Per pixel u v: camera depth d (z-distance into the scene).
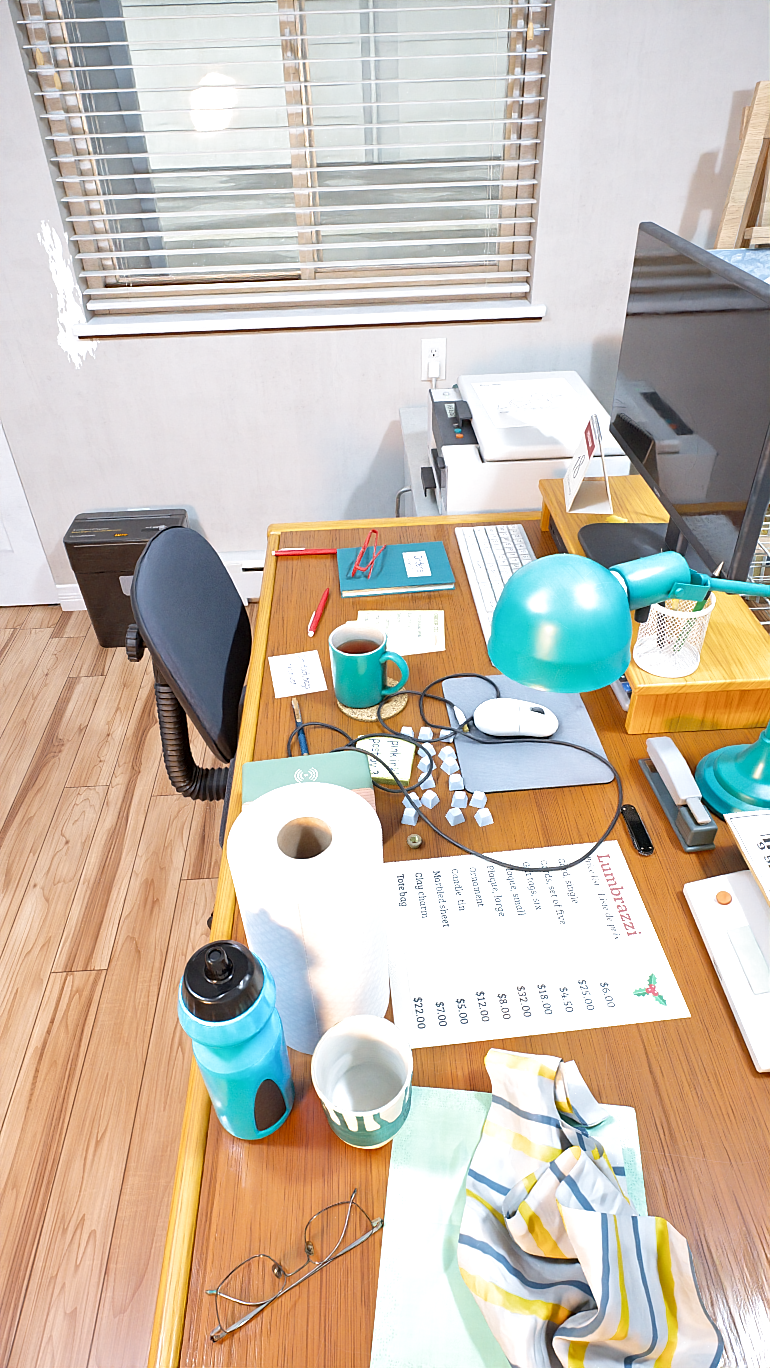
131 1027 1.533
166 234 2.054
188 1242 0.619
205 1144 0.678
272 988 0.589
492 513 1.574
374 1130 0.618
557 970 0.791
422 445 2.062
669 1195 0.634
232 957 0.576
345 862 0.616
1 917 1.740
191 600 1.307
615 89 1.901
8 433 2.338
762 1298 0.581
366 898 0.624
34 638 2.584
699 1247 0.606
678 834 0.913
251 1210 0.634
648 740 0.984
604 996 0.768
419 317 2.168
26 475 2.420
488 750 1.037
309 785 0.682
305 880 0.603
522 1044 0.734
